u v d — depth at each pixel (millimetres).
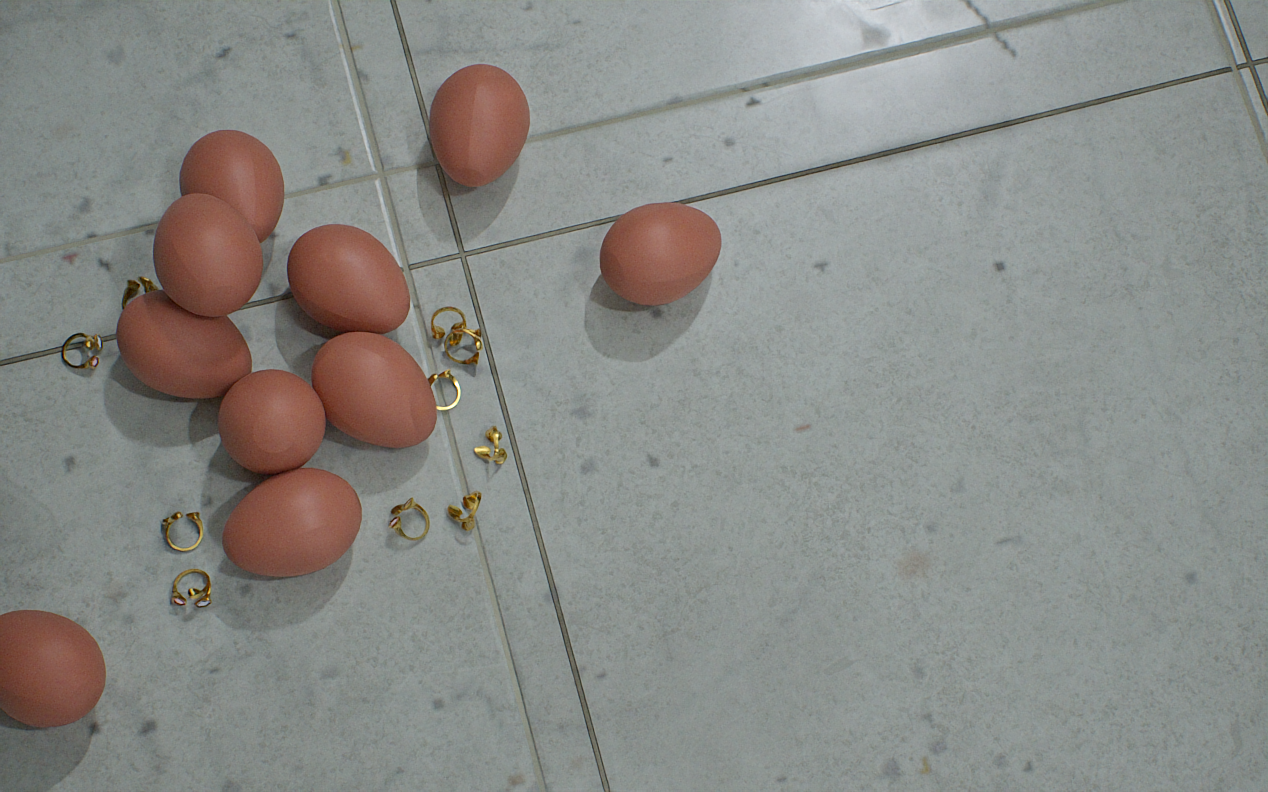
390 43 1427
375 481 1344
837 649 1326
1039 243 1405
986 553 1346
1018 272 1399
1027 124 1428
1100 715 1321
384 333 1342
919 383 1376
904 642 1329
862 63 1438
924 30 1444
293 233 1387
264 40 1424
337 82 1418
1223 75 1443
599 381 1368
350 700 1306
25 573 1320
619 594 1330
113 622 1313
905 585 1339
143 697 1302
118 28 1422
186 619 1316
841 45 1439
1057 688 1325
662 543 1340
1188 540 1354
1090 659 1330
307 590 1323
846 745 1310
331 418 1315
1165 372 1384
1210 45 1449
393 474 1346
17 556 1323
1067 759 1313
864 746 1310
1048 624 1335
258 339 1367
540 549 1336
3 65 1411
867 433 1365
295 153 1403
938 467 1361
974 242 1404
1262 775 1315
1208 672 1331
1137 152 1426
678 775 1301
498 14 1436
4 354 1357
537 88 1422
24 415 1347
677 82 1427
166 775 1290
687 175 1409
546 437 1356
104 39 1419
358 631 1318
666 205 1350
